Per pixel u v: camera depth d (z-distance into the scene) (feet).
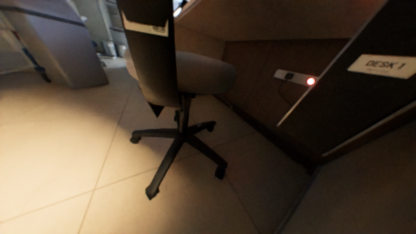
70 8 2.590
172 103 0.553
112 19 10.465
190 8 1.503
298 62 1.867
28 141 1.534
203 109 3.480
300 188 1.642
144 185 1.327
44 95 2.617
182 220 1.106
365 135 1.326
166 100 0.537
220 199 1.338
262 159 2.042
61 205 1.036
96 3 7.981
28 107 2.148
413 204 0.453
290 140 2.168
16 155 1.345
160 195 1.266
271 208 1.339
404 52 0.347
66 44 2.631
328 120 0.539
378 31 0.384
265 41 2.355
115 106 2.750
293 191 1.582
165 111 2.968
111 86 3.823
